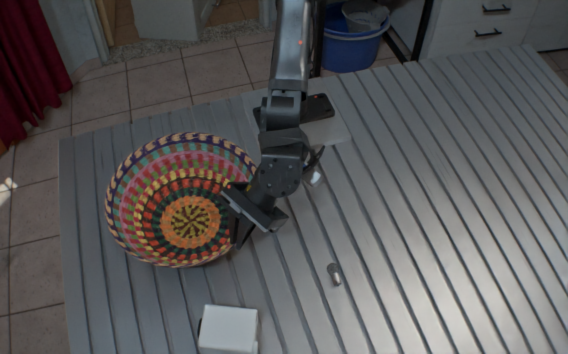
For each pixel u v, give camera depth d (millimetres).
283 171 658
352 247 931
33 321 1531
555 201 1004
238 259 910
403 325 836
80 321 820
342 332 828
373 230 968
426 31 2120
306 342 816
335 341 818
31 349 1469
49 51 1867
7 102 1731
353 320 842
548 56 2508
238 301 859
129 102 2183
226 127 1110
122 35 2496
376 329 831
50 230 1759
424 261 914
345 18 2189
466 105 1188
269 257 915
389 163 1057
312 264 913
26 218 1787
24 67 1811
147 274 885
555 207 995
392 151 1078
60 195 986
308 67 950
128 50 2415
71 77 2211
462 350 805
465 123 1138
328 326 834
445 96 1193
